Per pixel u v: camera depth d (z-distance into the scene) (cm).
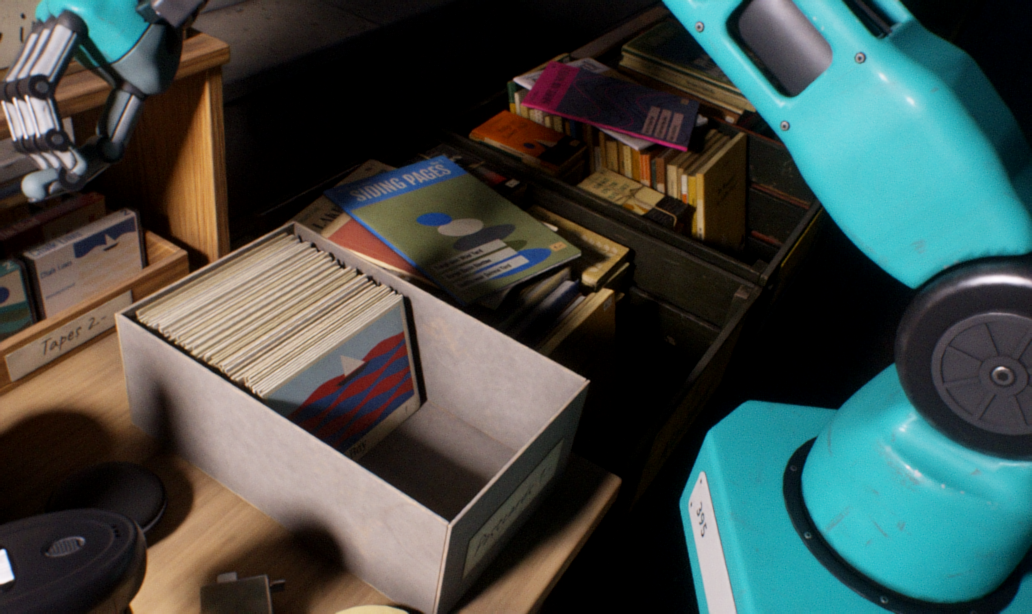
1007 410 47.3
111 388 76.4
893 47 45.5
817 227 155.3
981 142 44.6
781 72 49.7
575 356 108.7
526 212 131.6
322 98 179.4
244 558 66.1
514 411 76.6
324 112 181.9
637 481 97.1
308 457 62.2
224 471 69.4
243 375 65.2
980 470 50.4
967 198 45.2
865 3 51.0
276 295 72.8
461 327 75.1
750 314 124.7
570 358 107.6
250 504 69.7
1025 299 44.5
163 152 84.9
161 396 69.0
